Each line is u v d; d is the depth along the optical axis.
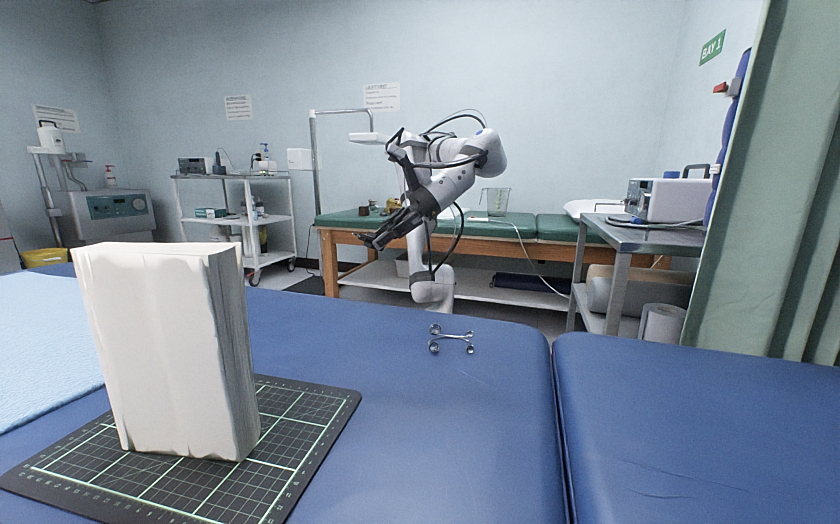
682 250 0.675
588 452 0.299
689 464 0.279
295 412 0.333
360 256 2.888
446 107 2.372
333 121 2.670
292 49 2.635
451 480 0.263
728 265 0.544
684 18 1.824
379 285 2.015
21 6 2.731
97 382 0.375
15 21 2.707
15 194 2.790
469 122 2.347
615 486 0.263
